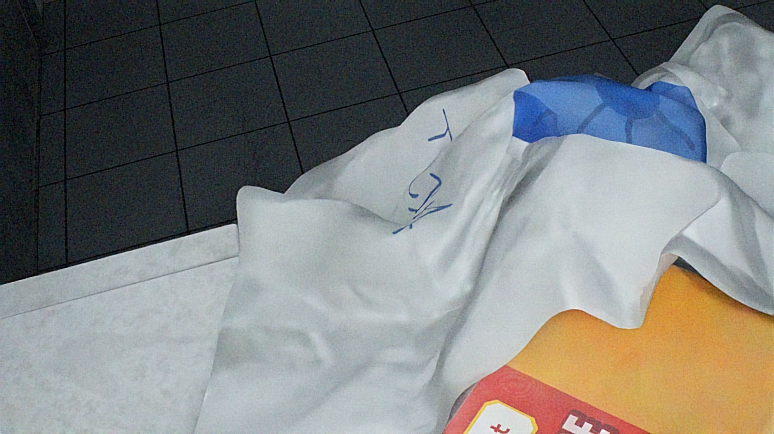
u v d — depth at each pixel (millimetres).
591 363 260
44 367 332
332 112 1666
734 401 246
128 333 338
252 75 1767
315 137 1626
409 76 1710
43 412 318
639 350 261
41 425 315
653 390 252
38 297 358
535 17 1788
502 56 1719
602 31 1736
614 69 1658
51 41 1932
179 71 1803
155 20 1935
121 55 1864
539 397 254
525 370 261
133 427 310
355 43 1797
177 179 1594
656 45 1691
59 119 1747
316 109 1677
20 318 349
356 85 1710
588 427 246
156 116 1717
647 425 245
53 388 325
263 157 1606
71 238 1526
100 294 353
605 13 1773
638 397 251
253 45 1832
